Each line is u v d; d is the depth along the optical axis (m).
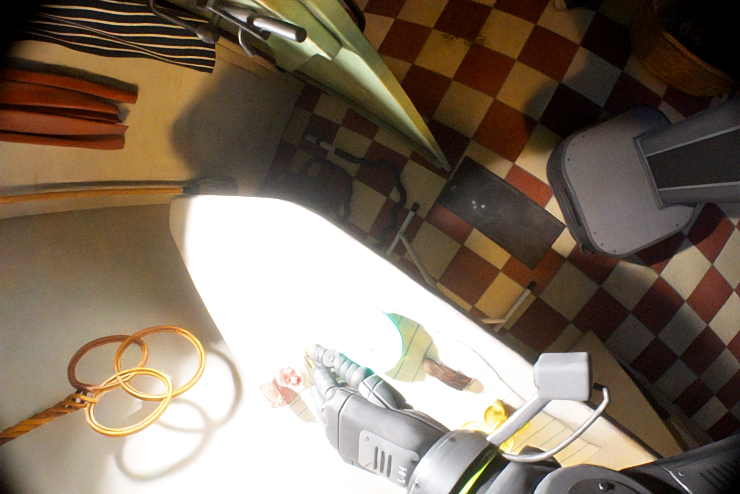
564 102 0.752
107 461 0.255
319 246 0.322
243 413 0.473
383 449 0.129
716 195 0.301
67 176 0.536
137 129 0.674
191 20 0.482
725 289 0.569
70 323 0.376
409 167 1.086
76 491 0.192
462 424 0.279
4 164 0.337
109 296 0.490
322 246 0.320
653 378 0.783
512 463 0.097
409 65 0.963
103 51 0.387
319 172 1.281
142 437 0.322
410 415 0.139
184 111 0.789
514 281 1.010
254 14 0.141
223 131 1.001
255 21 0.143
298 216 0.326
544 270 0.944
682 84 0.469
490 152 0.931
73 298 0.419
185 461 0.335
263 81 0.994
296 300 0.361
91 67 0.424
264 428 0.469
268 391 0.396
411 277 0.288
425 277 0.816
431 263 1.147
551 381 0.091
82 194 0.561
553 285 0.939
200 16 0.549
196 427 0.395
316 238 0.322
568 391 0.086
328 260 0.321
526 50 0.752
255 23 0.144
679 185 0.412
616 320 0.838
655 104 0.582
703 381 0.654
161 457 0.316
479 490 0.090
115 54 0.419
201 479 0.325
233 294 0.425
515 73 0.800
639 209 0.561
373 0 0.926
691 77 0.408
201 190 0.981
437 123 0.988
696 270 0.633
